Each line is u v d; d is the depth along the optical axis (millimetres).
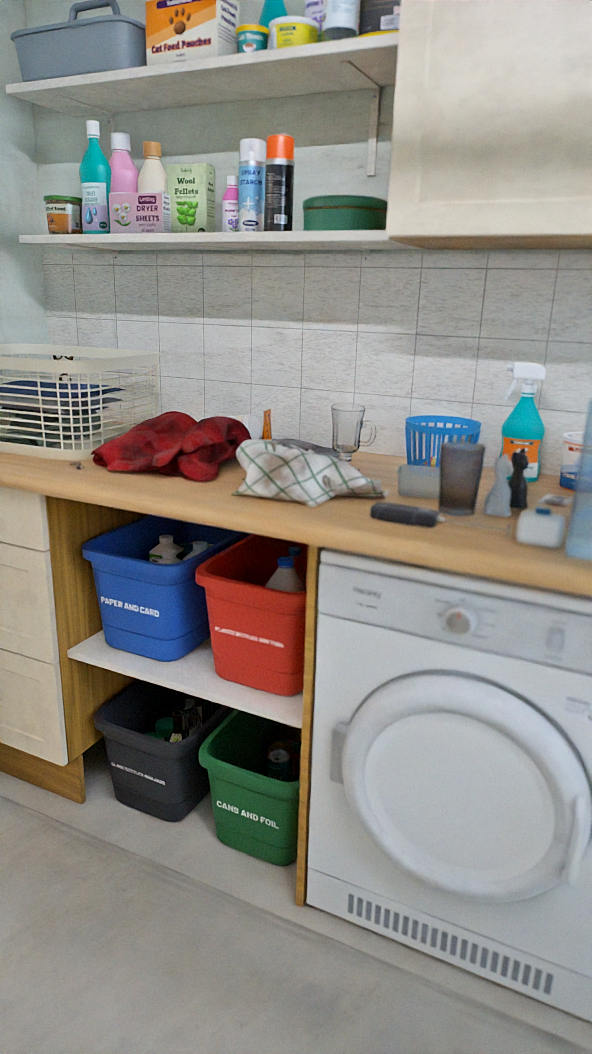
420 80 1228
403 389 1708
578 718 1145
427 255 1600
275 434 1896
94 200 1720
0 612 1689
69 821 1768
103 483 1430
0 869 1615
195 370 1952
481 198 1241
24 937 1447
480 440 1660
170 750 1656
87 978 1364
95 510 1692
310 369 1801
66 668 1687
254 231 1629
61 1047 1238
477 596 1161
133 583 1578
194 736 1693
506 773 1189
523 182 1206
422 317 1642
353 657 1303
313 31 1417
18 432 1698
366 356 1727
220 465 1612
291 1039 1263
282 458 1338
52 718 1703
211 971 1386
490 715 1160
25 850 1672
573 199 1178
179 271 1890
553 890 1251
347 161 1629
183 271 1885
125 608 1617
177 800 1742
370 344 1714
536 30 1139
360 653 1294
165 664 1625
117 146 1779
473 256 1558
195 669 1607
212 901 1546
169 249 1865
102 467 1561
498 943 1337
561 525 1104
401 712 1236
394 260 1635
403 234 1311
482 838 1244
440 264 1593
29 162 1982
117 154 1787
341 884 1469
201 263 1855
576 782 1136
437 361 1655
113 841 1707
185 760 1709
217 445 1574
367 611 1259
